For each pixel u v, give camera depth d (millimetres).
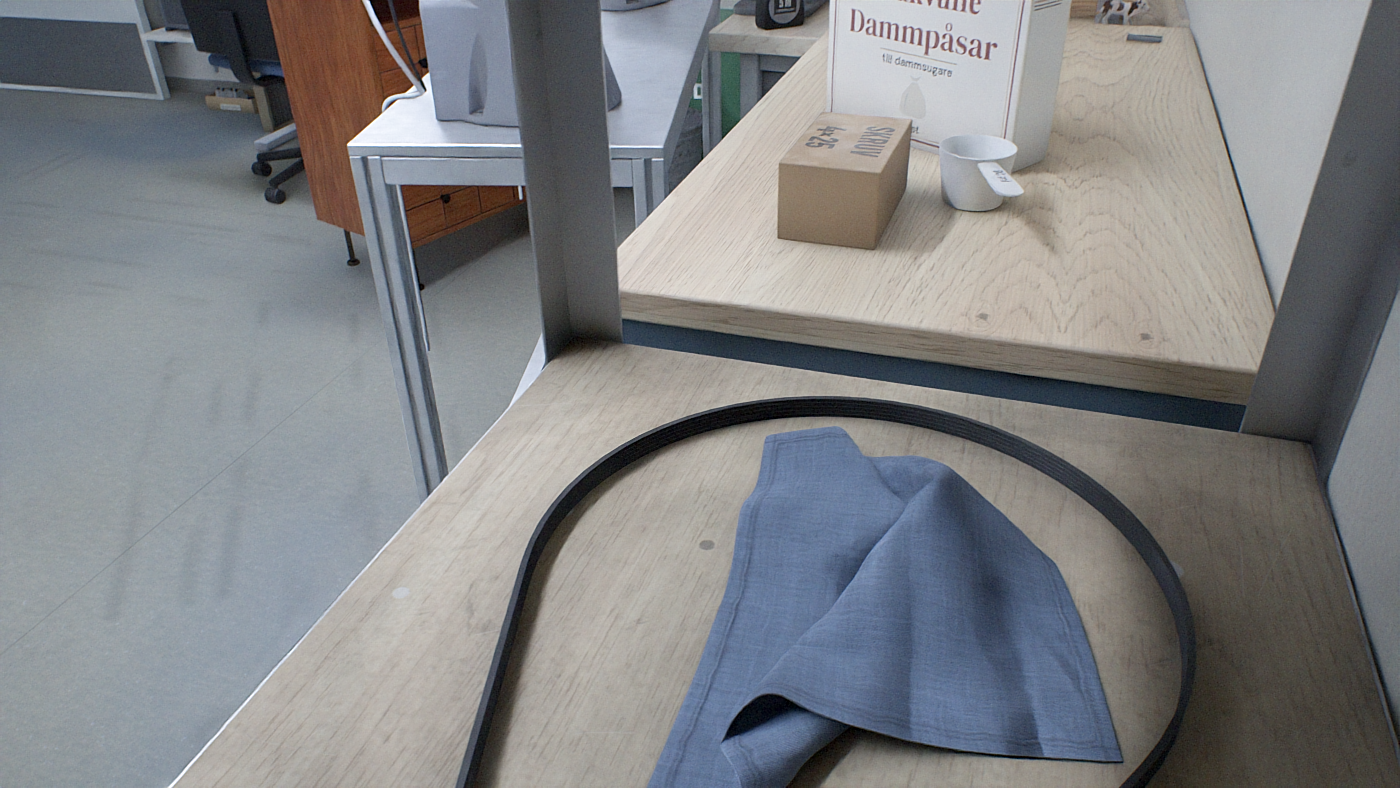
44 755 1570
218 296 2902
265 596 1859
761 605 458
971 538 461
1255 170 828
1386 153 479
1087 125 1003
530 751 395
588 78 584
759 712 403
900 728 391
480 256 3100
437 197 2805
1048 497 522
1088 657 428
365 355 2600
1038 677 420
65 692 1675
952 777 381
